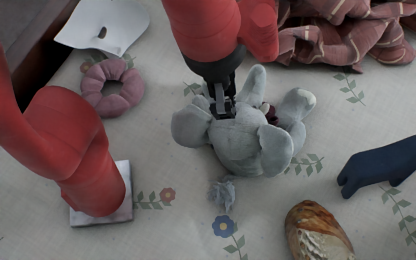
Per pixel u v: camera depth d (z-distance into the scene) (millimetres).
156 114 1041
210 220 958
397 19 1084
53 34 1082
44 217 964
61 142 657
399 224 951
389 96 1053
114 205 926
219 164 999
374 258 929
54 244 943
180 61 1087
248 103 859
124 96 1027
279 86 1063
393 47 1060
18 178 992
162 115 1040
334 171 992
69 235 950
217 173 992
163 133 1025
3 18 1751
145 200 973
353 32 1046
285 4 1078
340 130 1022
